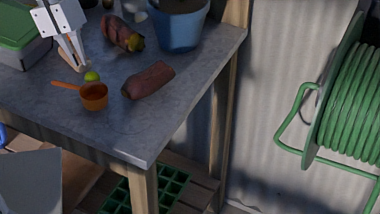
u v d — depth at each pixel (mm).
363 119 1094
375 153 1118
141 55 1413
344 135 1127
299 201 1961
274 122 1748
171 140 2078
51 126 1254
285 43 1526
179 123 1269
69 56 1302
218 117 1730
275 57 1569
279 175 1914
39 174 1093
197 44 1435
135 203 1350
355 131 1108
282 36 1515
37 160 1118
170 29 1347
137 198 1329
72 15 1228
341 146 1154
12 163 1111
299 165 1815
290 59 1536
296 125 1715
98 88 1297
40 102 1285
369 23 1326
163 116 1262
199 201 1889
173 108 1281
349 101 1097
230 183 2061
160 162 1942
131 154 1180
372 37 1348
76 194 1798
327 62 1491
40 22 1248
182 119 1279
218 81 1623
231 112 1748
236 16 1484
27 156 1125
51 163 1114
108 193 1903
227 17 1501
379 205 1762
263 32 1532
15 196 1055
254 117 1767
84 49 1425
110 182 1937
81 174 1848
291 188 1909
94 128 1231
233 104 1774
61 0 1220
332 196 1836
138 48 1406
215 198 2041
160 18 1324
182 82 1345
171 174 1947
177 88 1329
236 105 1763
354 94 1096
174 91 1321
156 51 1426
